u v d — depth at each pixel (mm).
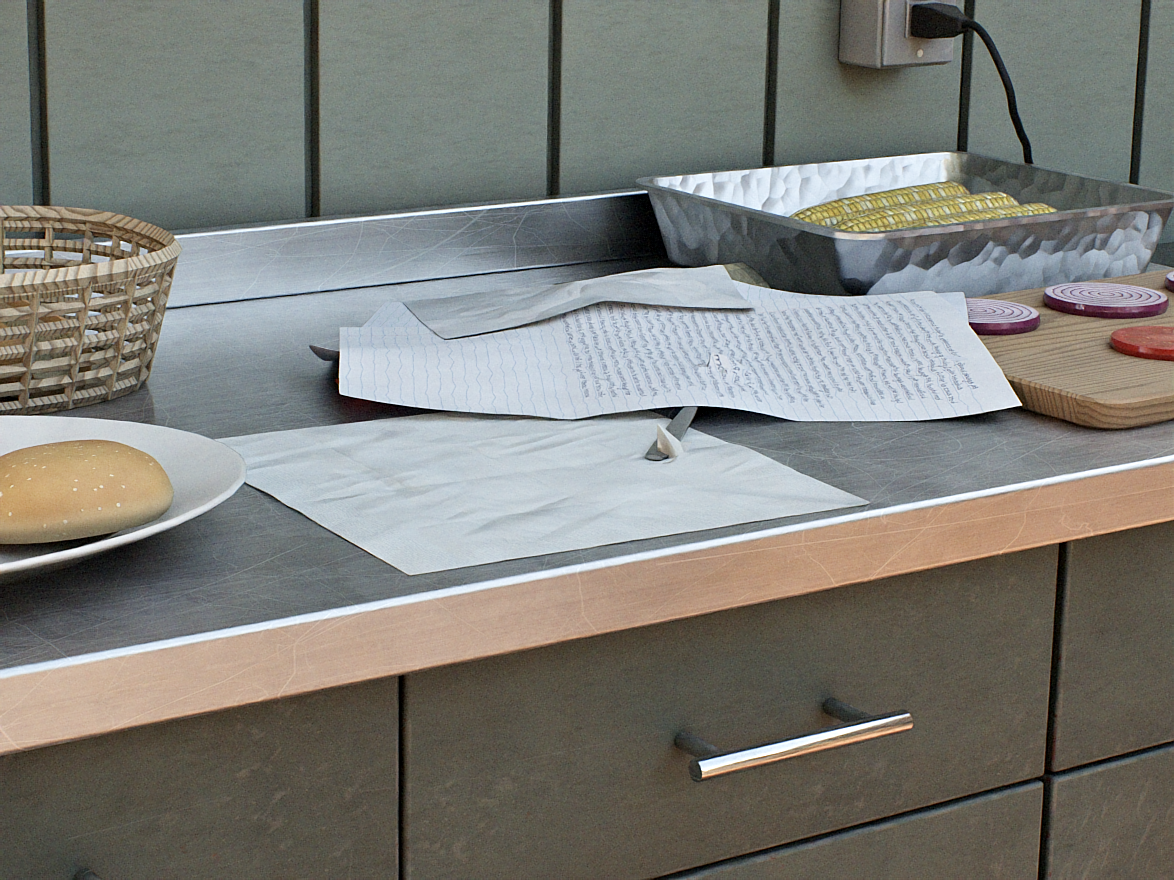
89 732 1143
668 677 1362
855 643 1430
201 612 1192
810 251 1832
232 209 1848
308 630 1193
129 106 1789
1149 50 2309
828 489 1404
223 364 1657
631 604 1293
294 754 1245
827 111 2124
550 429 1512
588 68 1988
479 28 1928
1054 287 1808
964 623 1472
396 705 1272
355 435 1493
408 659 1227
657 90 2027
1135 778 1580
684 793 1385
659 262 2005
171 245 1569
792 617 1400
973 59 2199
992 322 1695
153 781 1206
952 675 1476
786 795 1425
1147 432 1537
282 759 1242
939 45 2102
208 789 1223
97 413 1533
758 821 1418
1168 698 1581
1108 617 1536
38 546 1249
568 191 2002
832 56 2115
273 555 1276
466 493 1380
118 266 1520
